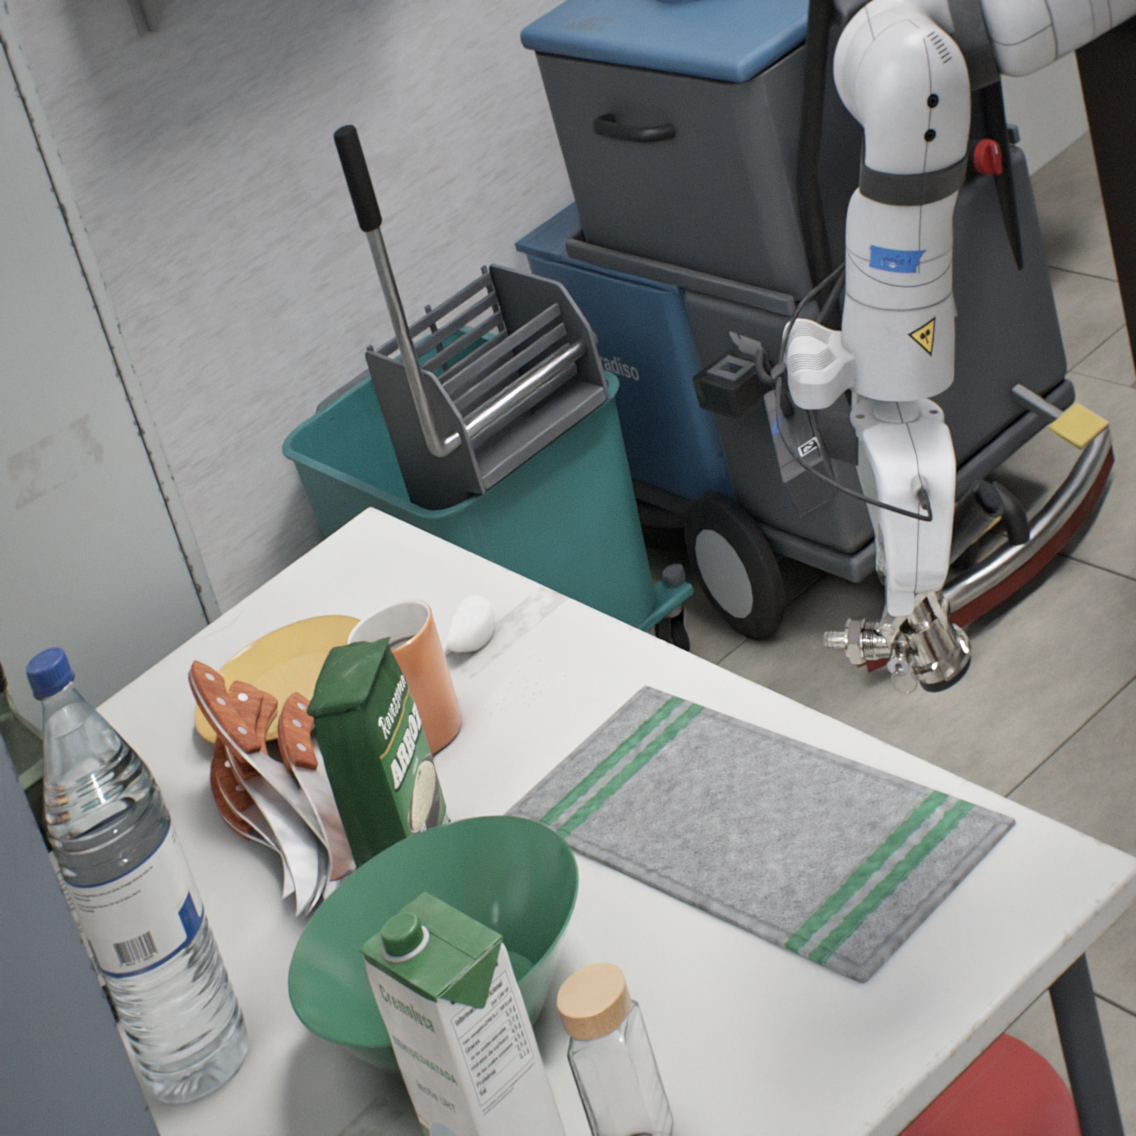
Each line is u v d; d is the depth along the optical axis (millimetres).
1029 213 3522
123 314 3653
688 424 3639
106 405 2506
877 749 1975
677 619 3683
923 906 1797
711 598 3714
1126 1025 2797
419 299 3944
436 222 3938
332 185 3819
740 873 1901
